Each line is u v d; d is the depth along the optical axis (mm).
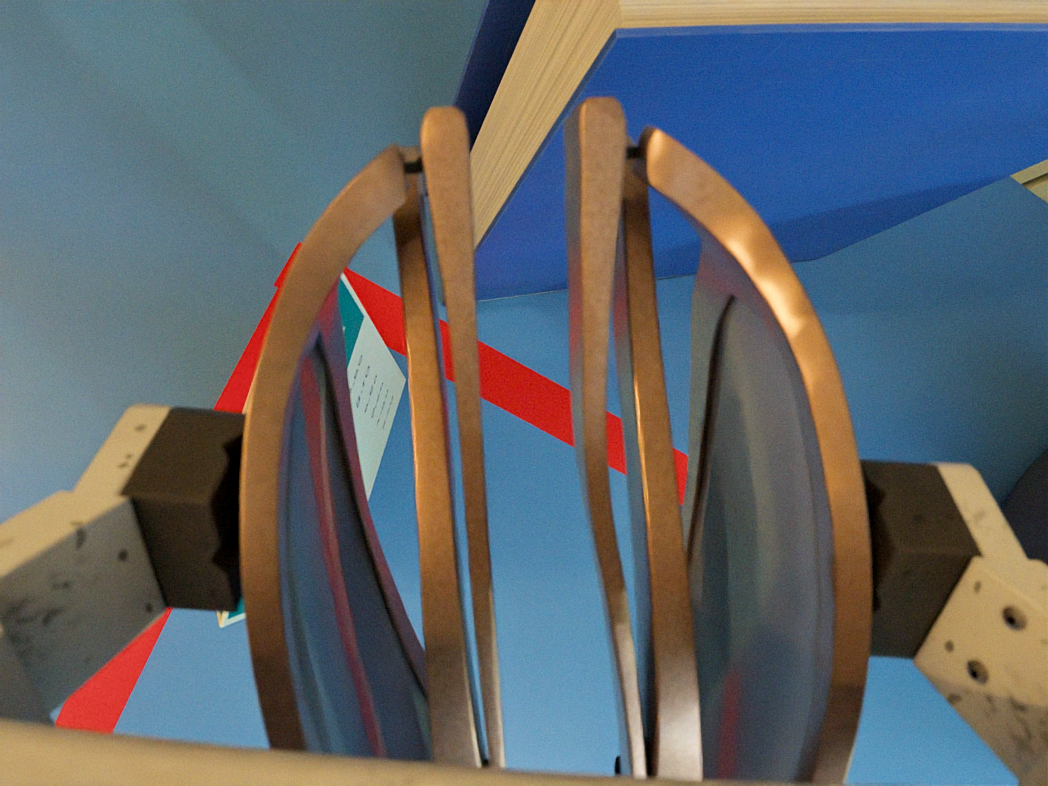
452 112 83
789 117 230
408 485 431
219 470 86
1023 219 537
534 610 441
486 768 55
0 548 74
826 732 88
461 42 456
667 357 469
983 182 352
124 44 414
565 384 454
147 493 82
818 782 89
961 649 87
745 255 86
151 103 415
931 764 489
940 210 521
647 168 86
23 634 75
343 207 84
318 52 437
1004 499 515
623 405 105
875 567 88
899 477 93
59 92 405
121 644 88
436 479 95
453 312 88
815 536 97
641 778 55
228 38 427
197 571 89
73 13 409
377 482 427
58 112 404
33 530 76
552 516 447
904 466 94
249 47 429
